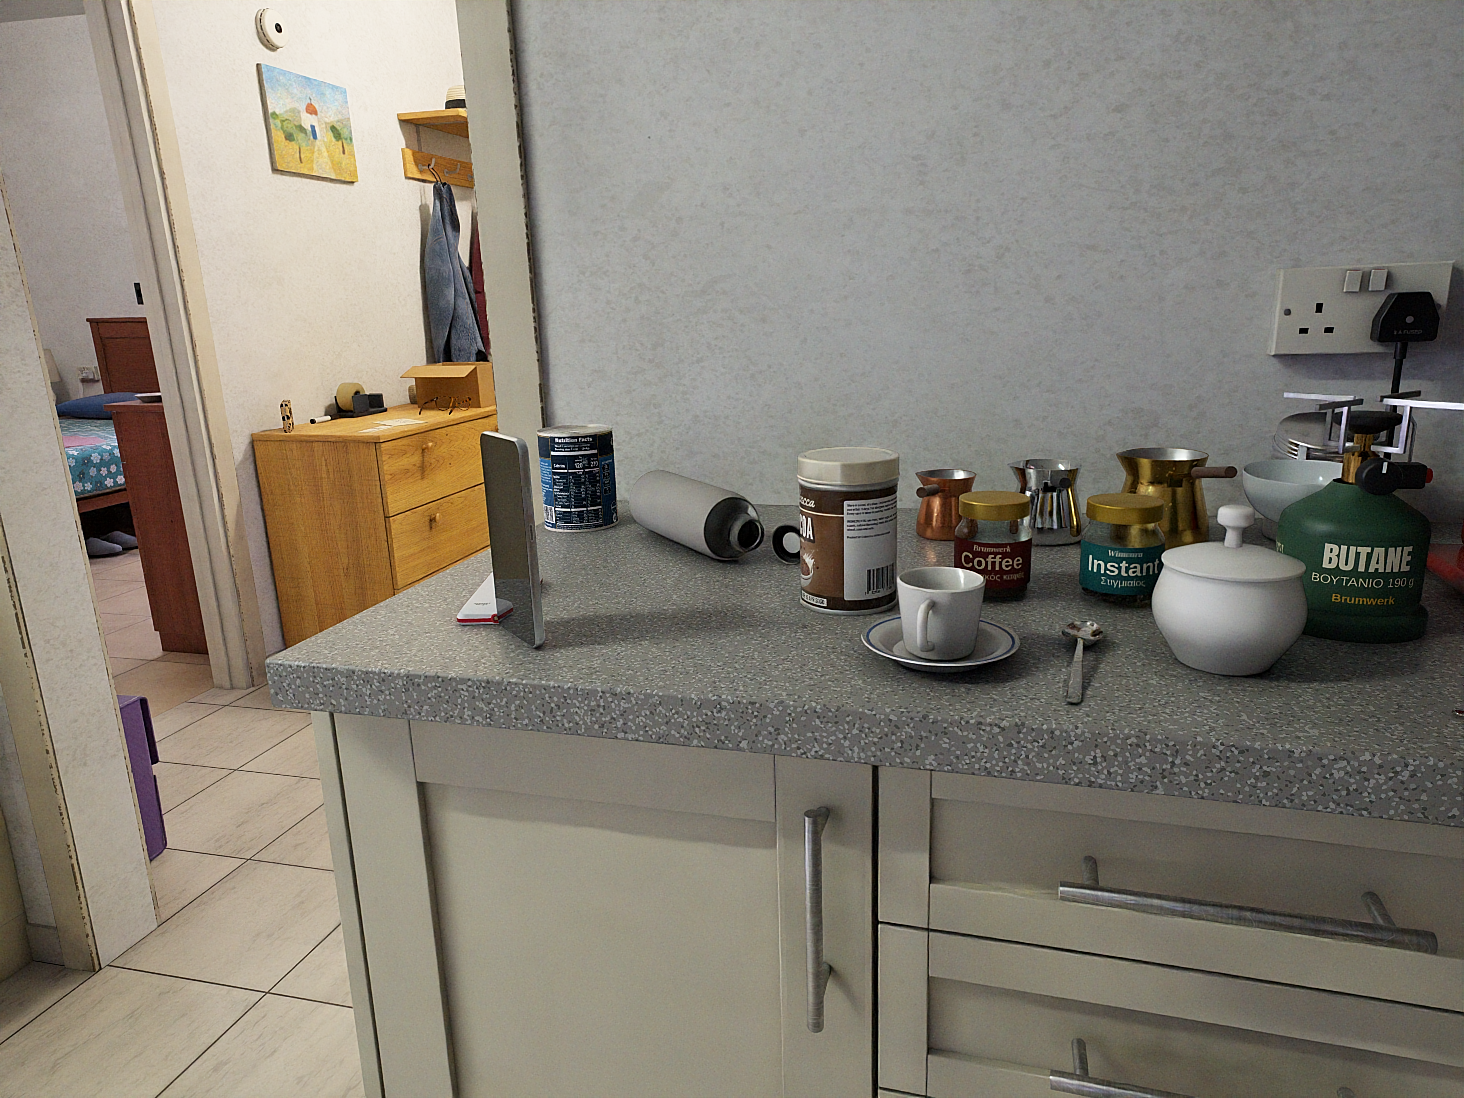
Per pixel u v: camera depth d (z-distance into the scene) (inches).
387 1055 34.61
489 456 29.83
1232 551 25.86
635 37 45.03
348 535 119.76
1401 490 41.32
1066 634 28.79
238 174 117.44
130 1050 63.61
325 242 132.07
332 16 132.25
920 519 41.23
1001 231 42.89
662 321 48.06
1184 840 25.26
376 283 142.62
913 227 43.82
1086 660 27.40
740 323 47.03
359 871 32.82
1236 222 40.45
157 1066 62.17
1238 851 24.96
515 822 30.96
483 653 29.46
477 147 47.89
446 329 152.37
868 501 30.86
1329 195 39.39
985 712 24.28
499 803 30.94
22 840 70.27
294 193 126.31
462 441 132.21
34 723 66.33
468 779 30.65
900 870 27.34
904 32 41.98
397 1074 34.71
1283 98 38.99
